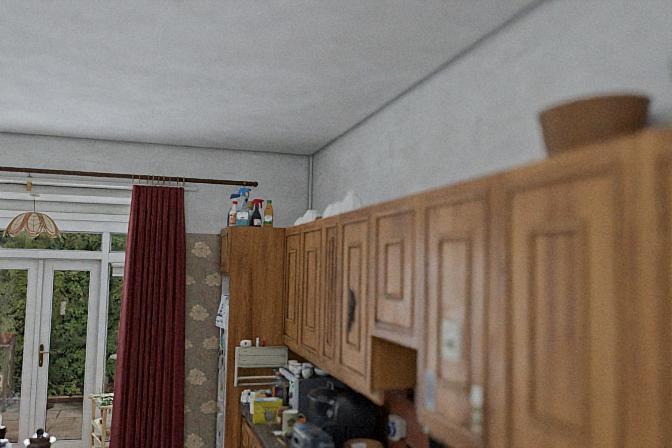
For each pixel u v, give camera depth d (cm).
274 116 417.2
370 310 293.0
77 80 344.7
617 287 138.2
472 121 278.0
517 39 245.8
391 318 267.5
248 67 315.7
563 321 156.7
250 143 510.5
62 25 265.2
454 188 216.5
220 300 527.0
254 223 486.0
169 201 510.0
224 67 316.6
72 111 415.7
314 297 391.2
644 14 181.7
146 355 493.1
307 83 340.9
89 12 250.8
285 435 376.5
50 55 304.0
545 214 165.8
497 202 189.0
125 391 493.3
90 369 627.2
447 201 219.5
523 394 171.9
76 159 501.6
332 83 339.9
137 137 496.3
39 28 269.2
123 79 341.0
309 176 554.8
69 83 350.9
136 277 498.1
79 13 252.1
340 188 470.1
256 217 486.9
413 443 321.8
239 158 539.8
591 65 203.0
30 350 612.7
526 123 237.3
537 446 164.8
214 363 522.1
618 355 137.1
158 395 493.9
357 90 352.2
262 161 545.5
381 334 277.9
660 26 175.7
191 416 513.9
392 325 264.6
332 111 400.5
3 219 607.7
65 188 522.9
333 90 353.2
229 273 480.0
